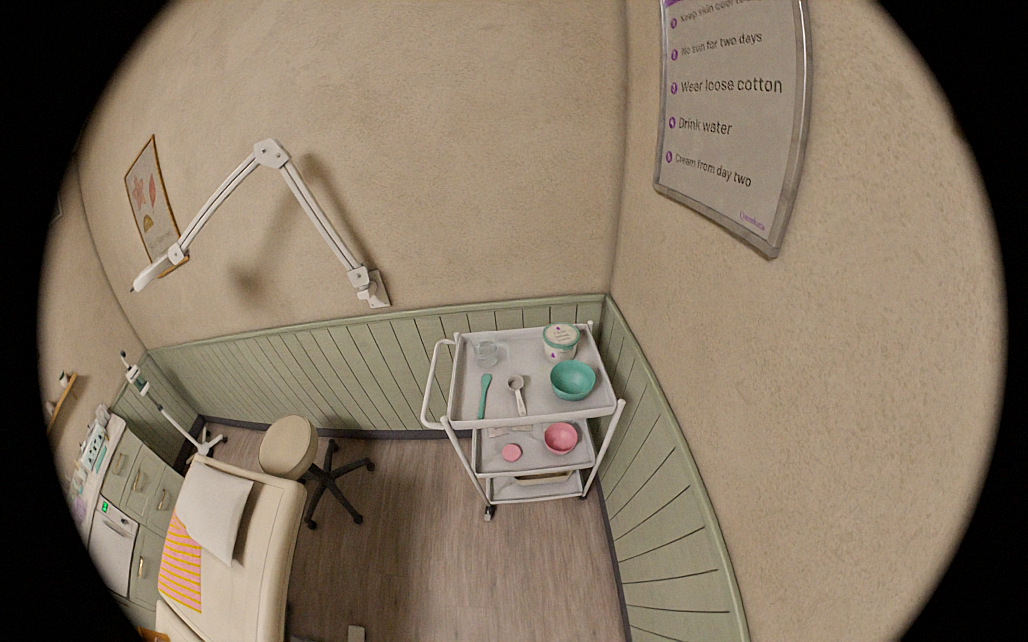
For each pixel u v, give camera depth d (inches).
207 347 35.79
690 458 18.34
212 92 11.13
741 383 13.53
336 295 33.47
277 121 17.70
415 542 40.61
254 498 19.92
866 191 4.12
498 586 34.98
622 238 30.09
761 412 11.71
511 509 46.14
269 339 36.52
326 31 12.67
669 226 20.01
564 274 34.72
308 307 34.07
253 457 49.77
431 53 17.24
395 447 56.46
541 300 36.15
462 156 24.69
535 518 44.59
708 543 14.30
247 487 19.26
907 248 2.90
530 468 35.97
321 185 24.01
